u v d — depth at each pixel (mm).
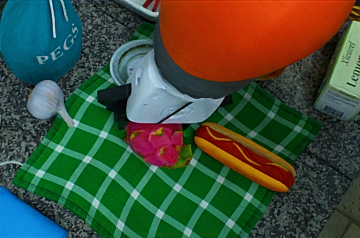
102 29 698
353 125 640
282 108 646
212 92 365
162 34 340
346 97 590
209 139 588
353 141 629
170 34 319
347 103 600
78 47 633
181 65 340
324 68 682
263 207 579
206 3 255
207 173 598
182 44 310
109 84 653
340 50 611
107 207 571
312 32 257
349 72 595
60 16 568
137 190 583
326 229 1472
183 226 565
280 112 643
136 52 667
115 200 575
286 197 588
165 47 345
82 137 614
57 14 565
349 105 601
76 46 625
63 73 642
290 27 242
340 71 596
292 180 569
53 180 585
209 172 599
